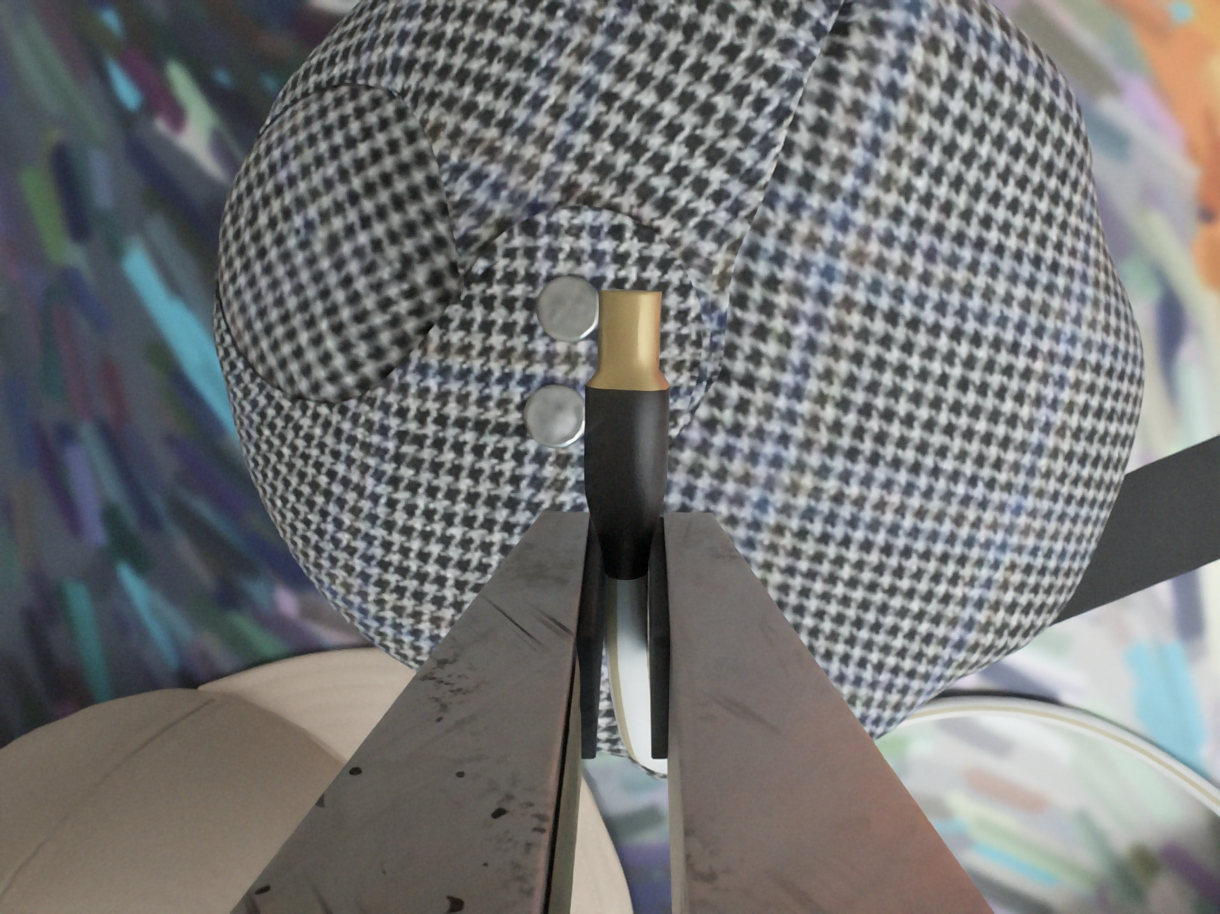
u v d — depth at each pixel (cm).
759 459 23.0
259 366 23.5
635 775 33.0
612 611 13.3
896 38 21.4
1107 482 27.8
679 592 11.5
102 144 33.1
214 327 24.8
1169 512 29.8
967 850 31.8
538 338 21.1
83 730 32.3
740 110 20.9
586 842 32.5
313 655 33.7
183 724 32.3
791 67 21.0
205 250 33.1
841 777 8.2
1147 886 31.1
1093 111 28.8
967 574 26.0
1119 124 28.8
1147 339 29.3
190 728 32.1
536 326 21.0
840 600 24.9
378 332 21.8
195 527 34.2
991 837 31.6
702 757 8.5
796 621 24.6
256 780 30.8
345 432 22.4
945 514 25.1
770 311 22.3
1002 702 30.5
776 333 22.4
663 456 12.5
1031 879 31.6
